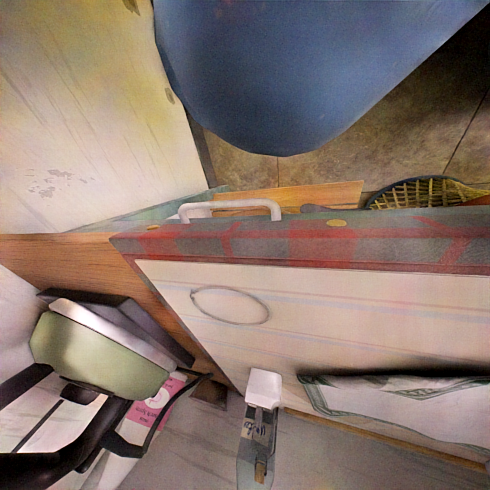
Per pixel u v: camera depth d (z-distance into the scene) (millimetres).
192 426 374
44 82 267
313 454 318
